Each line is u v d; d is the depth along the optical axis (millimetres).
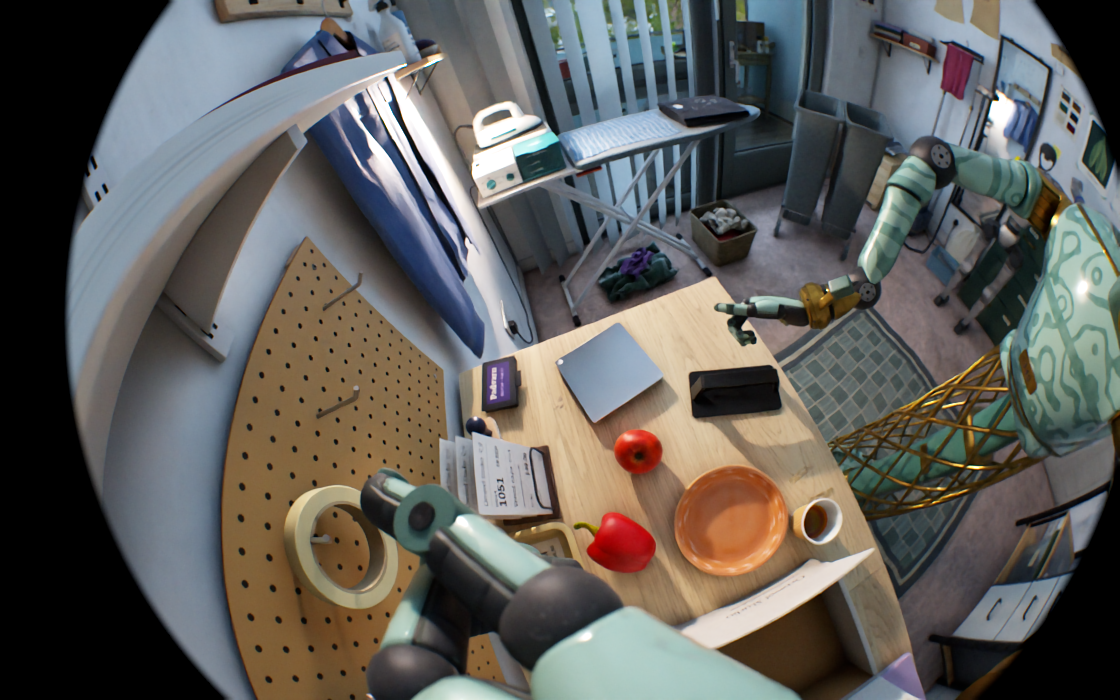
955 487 267
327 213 328
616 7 926
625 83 1207
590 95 1274
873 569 251
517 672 263
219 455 100
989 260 924
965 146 978
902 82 1224
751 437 428
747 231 1717
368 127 374
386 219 395
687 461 429
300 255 246
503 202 1636
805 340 1397
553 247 1826
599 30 1004
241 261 169
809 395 1235
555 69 1111
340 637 100
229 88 112
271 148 78
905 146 1531
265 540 99
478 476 330
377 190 369
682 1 919
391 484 51
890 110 1490
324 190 325
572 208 1815
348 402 215
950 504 691
